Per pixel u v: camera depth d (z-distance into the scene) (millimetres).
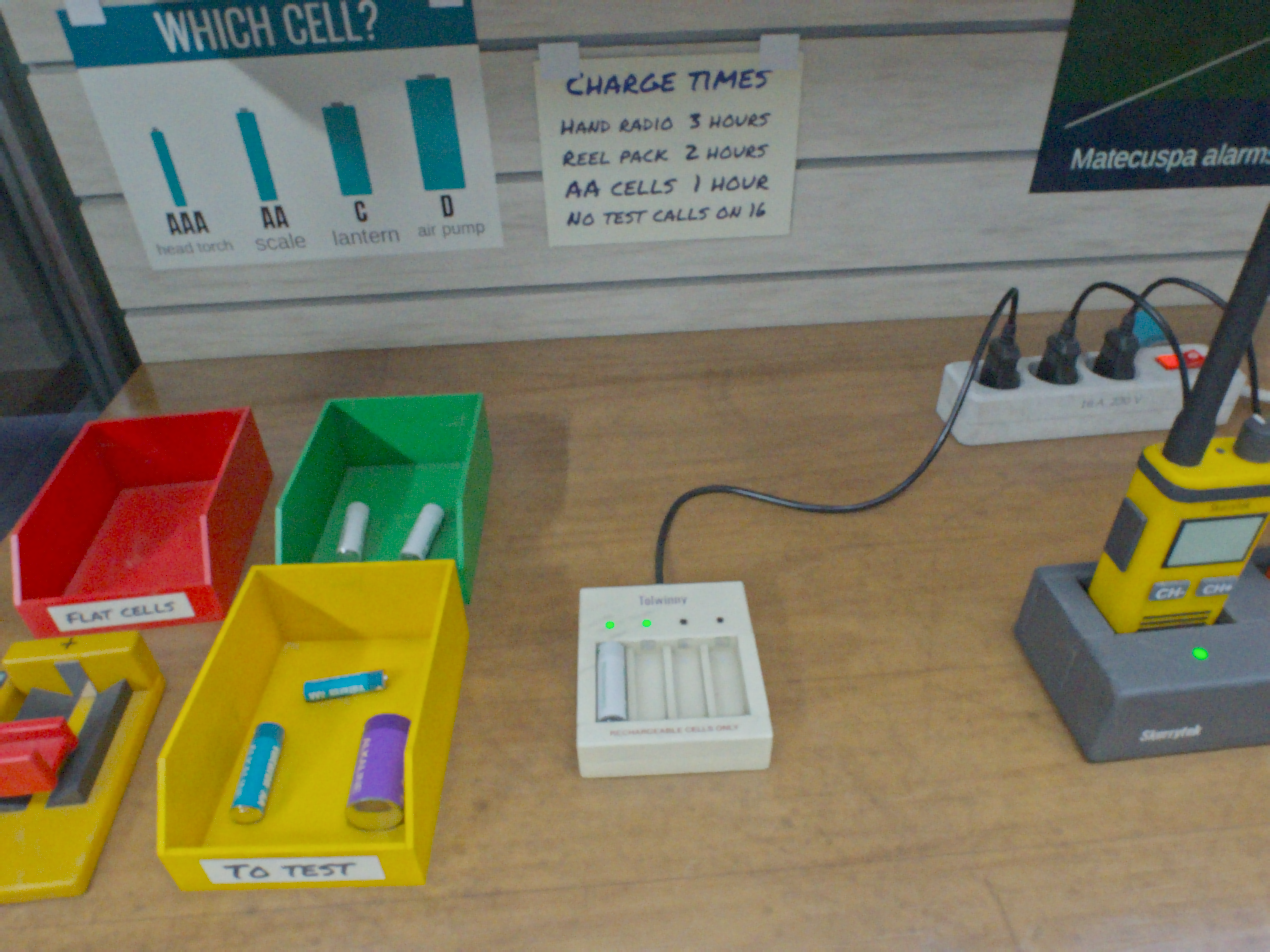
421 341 791
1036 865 383
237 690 438
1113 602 426
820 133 706
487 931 366
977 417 629
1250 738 421
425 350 788
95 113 655
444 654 437
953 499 595
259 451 611
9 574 555
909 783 418
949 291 800
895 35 669
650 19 647
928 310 811
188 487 622
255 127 670
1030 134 719
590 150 699
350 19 631
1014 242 776
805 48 667
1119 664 404
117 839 403
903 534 567
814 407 694
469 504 535
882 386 718
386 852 366
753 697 428
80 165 677
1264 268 326
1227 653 407
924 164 728
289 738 444
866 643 491
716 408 697
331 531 579
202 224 711
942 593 522
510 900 376
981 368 653
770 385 724
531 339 798
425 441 627
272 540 577
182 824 380
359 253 736
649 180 717
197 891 382
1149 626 426
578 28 647
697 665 461
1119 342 628
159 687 468
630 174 713
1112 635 419
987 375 644
